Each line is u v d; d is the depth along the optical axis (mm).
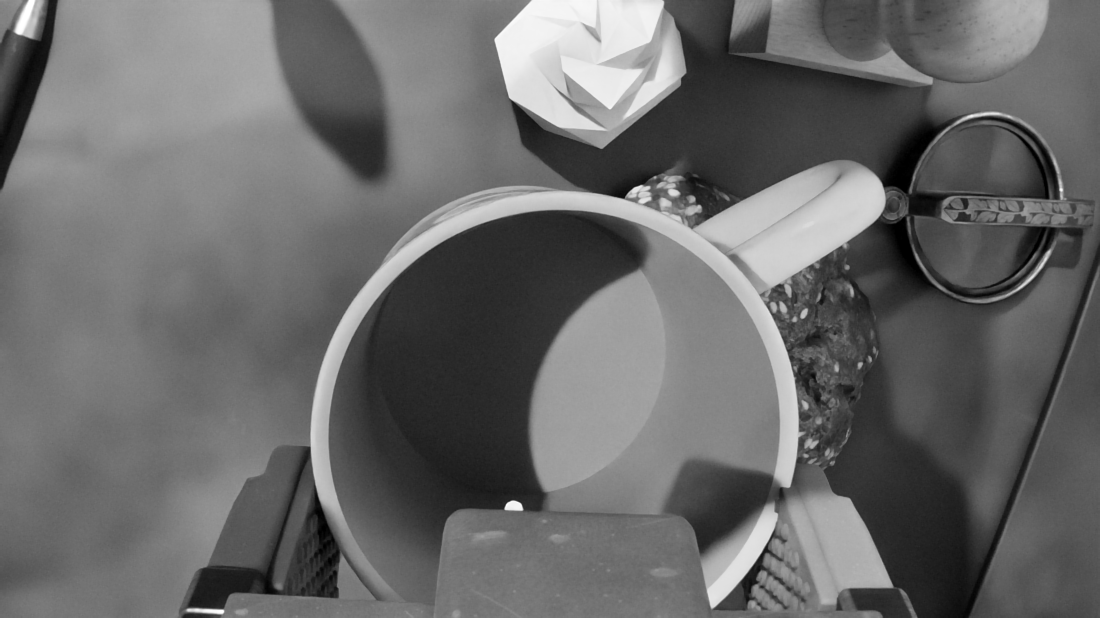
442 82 347
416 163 350
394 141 347
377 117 345
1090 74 403
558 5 317
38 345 331
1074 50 400
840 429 372
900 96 386
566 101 327
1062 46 398
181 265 338
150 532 350
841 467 406
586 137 337
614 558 129
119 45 322
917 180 383
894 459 411
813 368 352
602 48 317
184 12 325
